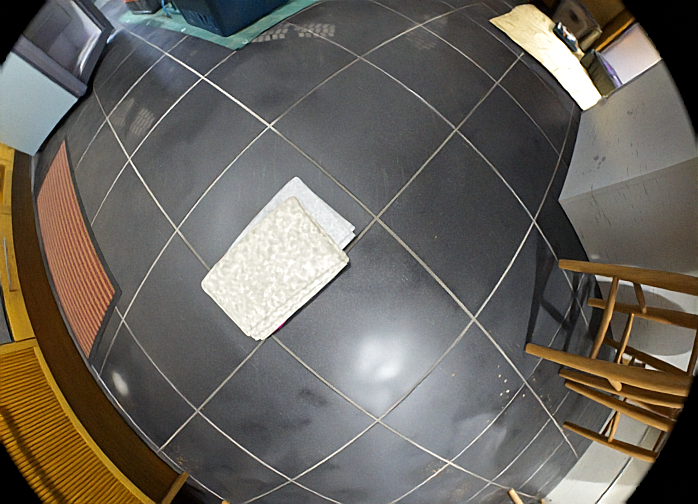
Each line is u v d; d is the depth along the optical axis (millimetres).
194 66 471
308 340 443
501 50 487
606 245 356
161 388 433
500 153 465
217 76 468
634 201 206
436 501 420
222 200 454
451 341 445
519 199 461
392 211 455
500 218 458
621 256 310
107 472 206
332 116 463
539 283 452
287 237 410
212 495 415
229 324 443
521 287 451
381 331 445
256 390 437
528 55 491
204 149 458
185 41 477
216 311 444
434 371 442
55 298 435
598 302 395
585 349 445
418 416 437
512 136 468
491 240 455
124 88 469
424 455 431
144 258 447
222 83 467
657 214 142
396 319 447
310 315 446
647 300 232
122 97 468
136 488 237
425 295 449
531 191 462
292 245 410
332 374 441
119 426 387
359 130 462
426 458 431
